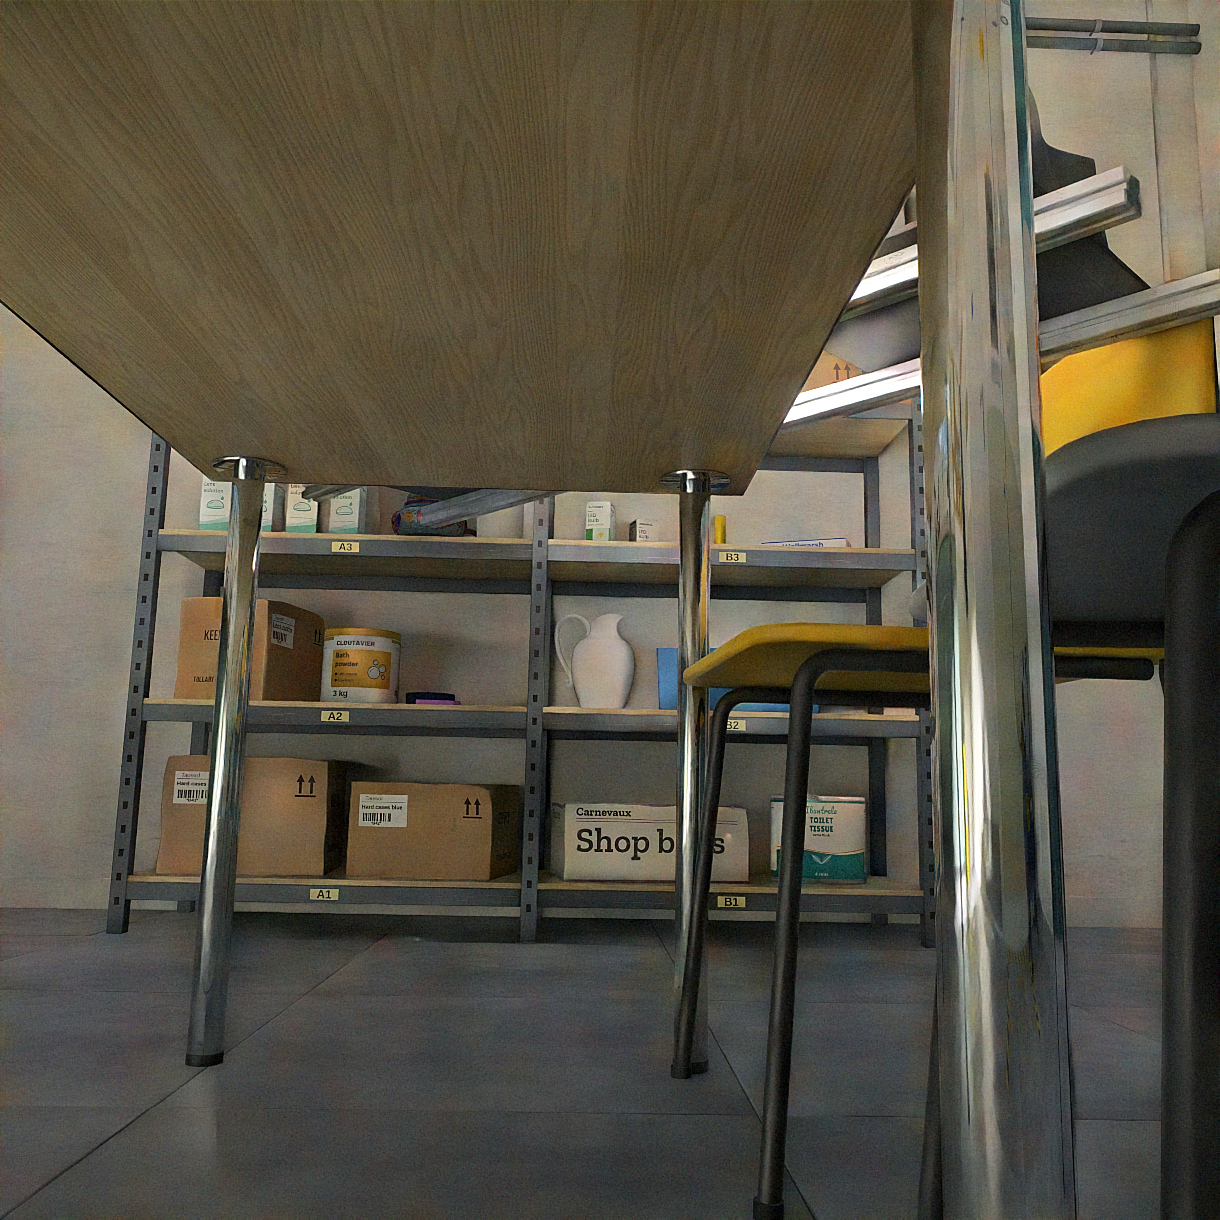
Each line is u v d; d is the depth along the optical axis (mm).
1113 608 711
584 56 585
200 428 1210
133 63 598
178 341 973
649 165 685
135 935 2270
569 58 587
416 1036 1393
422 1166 914
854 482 2953
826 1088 1184
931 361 373
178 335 960
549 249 794
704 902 1234
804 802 887
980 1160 323
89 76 610
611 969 1953
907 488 2955
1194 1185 360
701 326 920
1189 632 402
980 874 335
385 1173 896
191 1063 1220
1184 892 382
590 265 817
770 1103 831
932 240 377
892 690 1280
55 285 868
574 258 807
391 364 1016
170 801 2379
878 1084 1205
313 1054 1289
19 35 578
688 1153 962
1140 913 2779
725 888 2331
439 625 2858
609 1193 862
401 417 1161
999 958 329
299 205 741
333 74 604
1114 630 748
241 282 857
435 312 903
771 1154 822
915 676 1129
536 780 2352
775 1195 815
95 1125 1004
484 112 635
